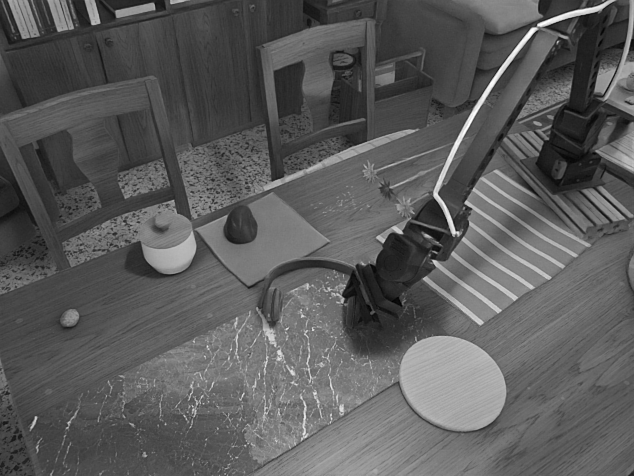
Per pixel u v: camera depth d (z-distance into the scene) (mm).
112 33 2184
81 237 2308
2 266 2186
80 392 933
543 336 1021
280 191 1328
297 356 982
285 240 1201
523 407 916
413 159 1426
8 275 2151
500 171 1384
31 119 1309
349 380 948
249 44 2557
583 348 1002
